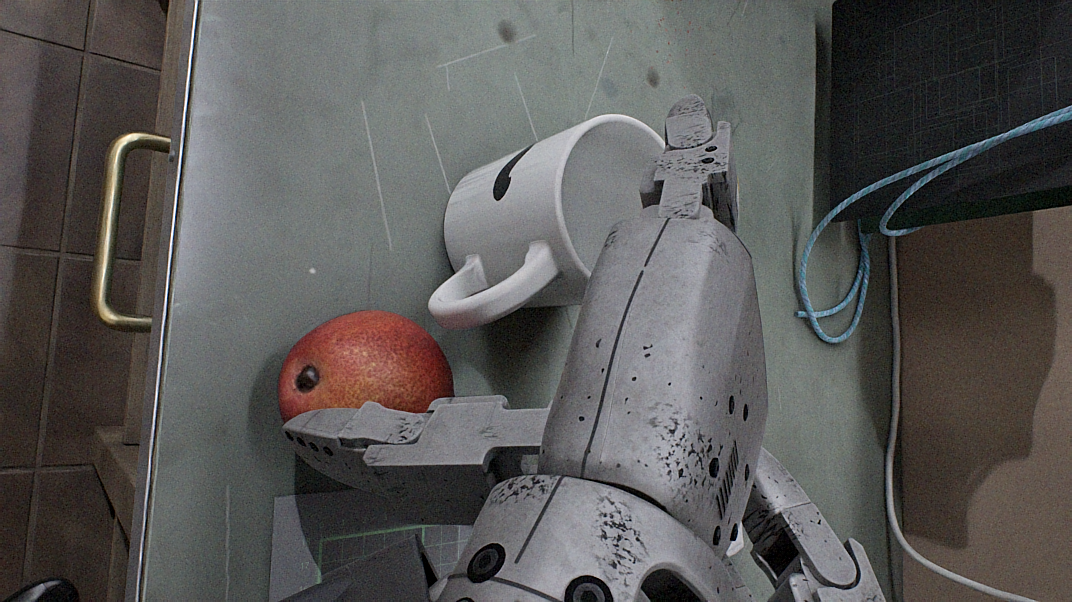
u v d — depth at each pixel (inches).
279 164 11.80
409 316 13.10
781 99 21.14
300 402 9.90
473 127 14.25
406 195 13.22
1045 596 20.98
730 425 6.17
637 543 4.84
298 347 10.24
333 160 12.38
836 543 8.37
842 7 21.80
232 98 11.40
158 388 10.50
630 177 13.17
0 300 34.60
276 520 11.27
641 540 4.86
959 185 18.23
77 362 36.40
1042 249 21.95
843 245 22.80
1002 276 22.81
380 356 10.07
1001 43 17.84
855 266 23.18
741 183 19.64
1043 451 21.40
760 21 20.73
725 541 6.29
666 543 4.91
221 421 10.99
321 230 12.17
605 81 16.63
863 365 23.09
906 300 25.30
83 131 37.22
